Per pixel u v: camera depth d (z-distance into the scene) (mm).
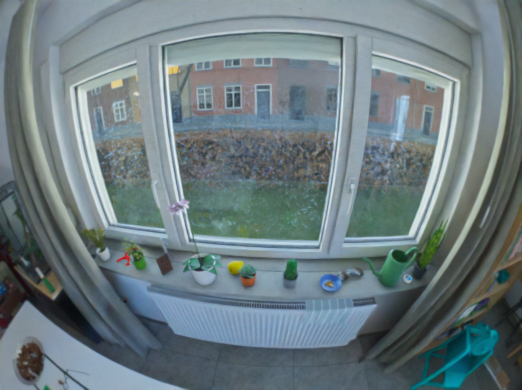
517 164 312
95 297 839
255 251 1071
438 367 833
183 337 1419
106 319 883
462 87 536
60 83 677
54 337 546
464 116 612
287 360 1261
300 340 1178
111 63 646
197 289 887
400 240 983
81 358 521
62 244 672
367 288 847
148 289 1074
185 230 1071
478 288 628
